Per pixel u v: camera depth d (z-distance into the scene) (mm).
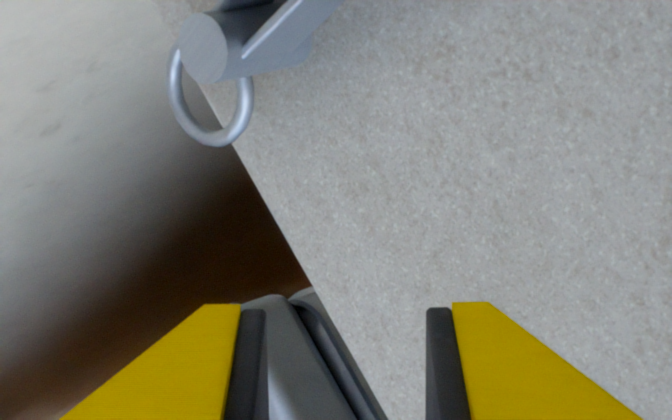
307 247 460
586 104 385
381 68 425
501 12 395
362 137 436
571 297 401
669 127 371
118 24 700
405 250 435
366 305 449
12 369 1127
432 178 422
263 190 466
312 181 452
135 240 998
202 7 465
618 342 395
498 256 414
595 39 379
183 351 123
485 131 407
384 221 437
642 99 374
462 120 411
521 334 125
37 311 1030
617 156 383
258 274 1238
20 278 951
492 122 405
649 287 385
